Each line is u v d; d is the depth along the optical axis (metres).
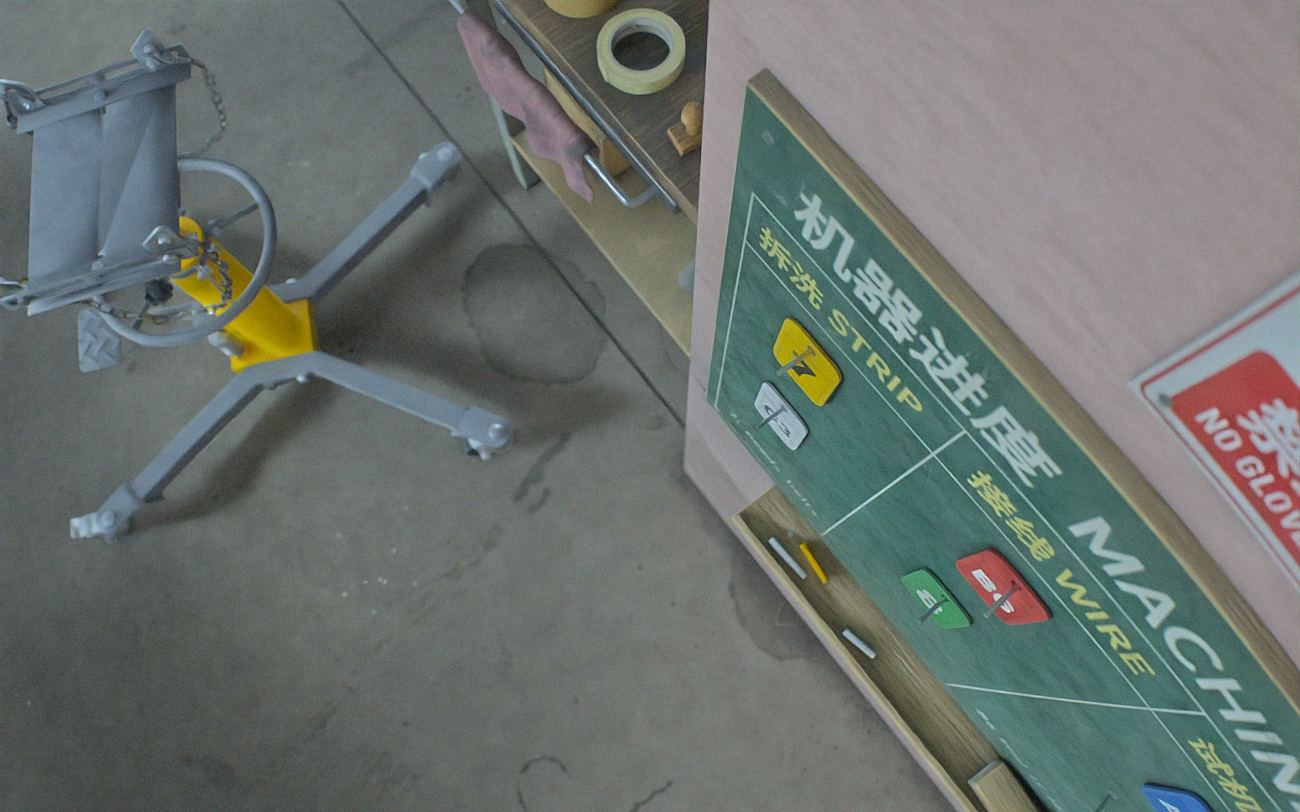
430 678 1.765
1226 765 0.515
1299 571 0.365
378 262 1.982
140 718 1.745
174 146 1.218
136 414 1.902
